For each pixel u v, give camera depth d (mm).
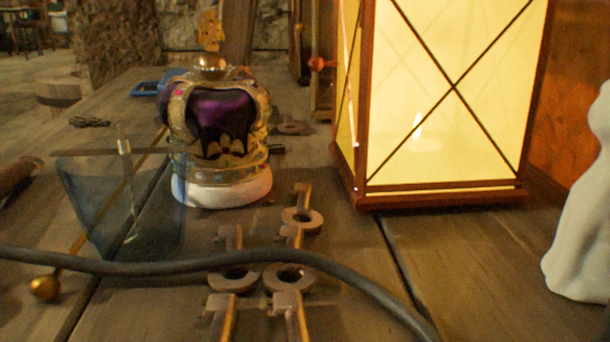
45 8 6731
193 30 1314
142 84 623
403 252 257
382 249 260
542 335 197
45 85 1774
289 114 490
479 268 243
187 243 267
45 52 6881
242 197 307
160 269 226
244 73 331
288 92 629
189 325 204
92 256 255
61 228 284
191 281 233
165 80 604
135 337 197
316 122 495
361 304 216
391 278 235
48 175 362
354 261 249
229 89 309
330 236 273
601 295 210
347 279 222
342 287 228
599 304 215
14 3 6204
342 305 215
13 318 208
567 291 218
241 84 290
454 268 243
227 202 304
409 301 219
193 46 1333
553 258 231
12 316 209
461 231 278
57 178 356
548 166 356
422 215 297
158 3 1281
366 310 212
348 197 322
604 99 195
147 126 482
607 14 287
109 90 641
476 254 255
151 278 236
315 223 277
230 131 288
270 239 270
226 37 870
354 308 213
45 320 207
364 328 201
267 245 264
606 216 201
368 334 198
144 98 597
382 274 238
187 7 1290
